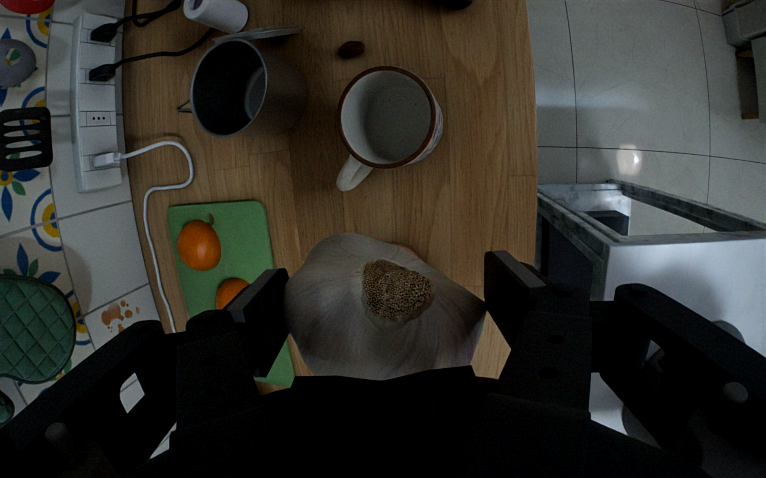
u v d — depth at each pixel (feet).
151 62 1.326
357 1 1.048
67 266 1.167
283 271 0.374
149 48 1.309
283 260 1.400
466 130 1.088
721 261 0.989
